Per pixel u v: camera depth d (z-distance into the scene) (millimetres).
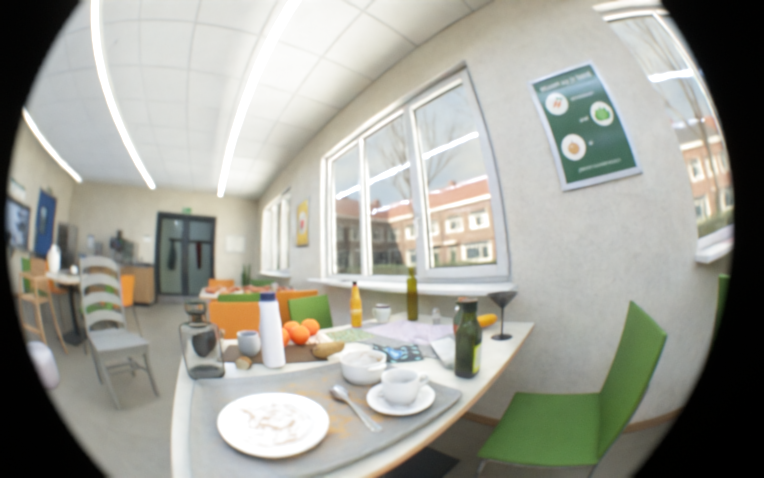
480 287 1031
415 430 293
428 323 1052
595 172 662
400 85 1731
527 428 400
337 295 2232
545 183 880
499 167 1082
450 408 347
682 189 245
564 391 617
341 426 309
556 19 646
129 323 1924
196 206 4701
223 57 1399
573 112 720
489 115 1121
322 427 286
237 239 5301
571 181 764
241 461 169
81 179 1854
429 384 447
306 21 1251
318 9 1153
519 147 987
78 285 1859
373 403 376
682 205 251
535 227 916
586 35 527
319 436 258
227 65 1508
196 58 1285
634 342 254
